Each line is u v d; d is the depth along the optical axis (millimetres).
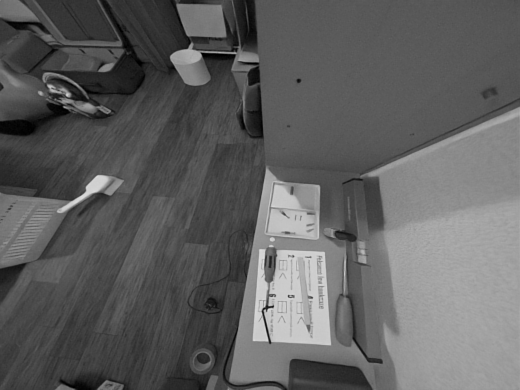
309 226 313
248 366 239
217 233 779
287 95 152
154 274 715
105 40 1046
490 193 164
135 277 711
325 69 122
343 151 260
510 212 148
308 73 127
